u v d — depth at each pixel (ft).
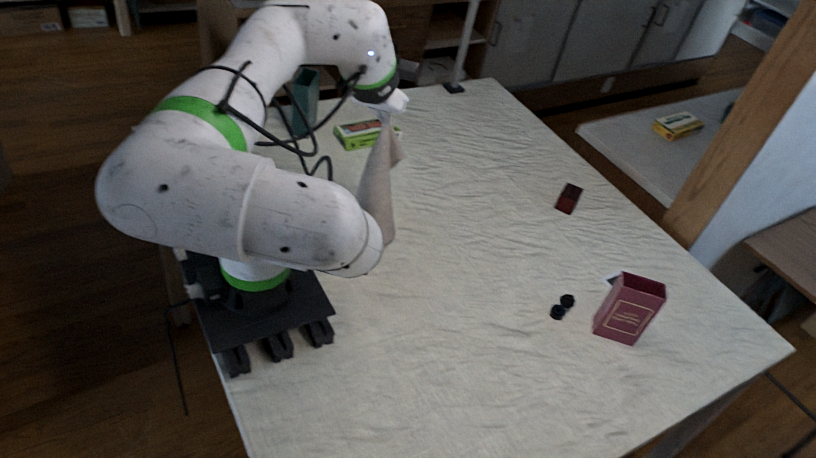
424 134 5.860
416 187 5.210
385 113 3.786
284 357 3.657
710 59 14.250
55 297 7.009
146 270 7.543
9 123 9.162
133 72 10.816
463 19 9.885
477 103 6.507
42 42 11.011
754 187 5.279
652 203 5.866
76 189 8.376
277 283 3.645
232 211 1.938
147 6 11.971
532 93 11.404
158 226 1.979
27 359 6.376
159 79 10.799
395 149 4.217
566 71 11.519
